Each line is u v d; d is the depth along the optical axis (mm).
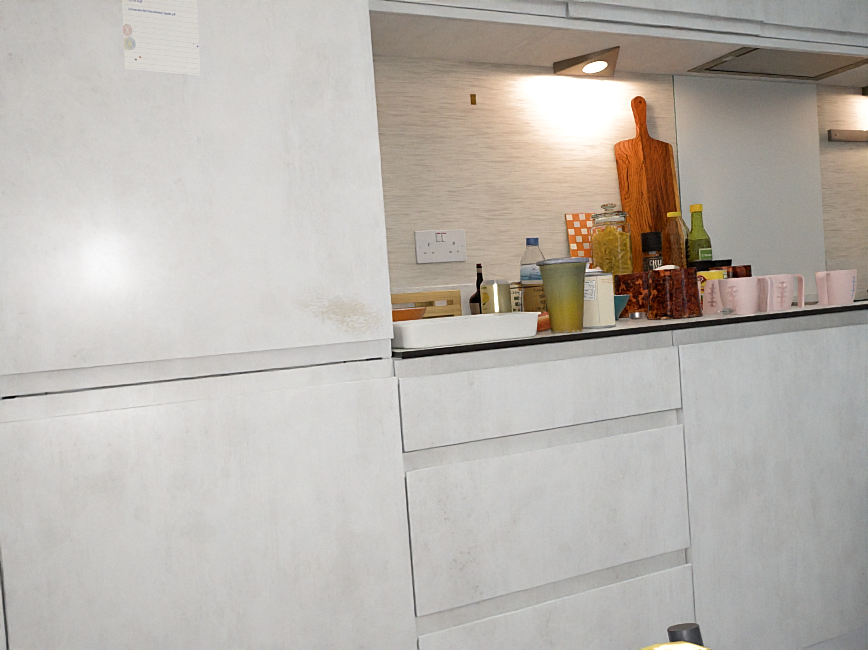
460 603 1338
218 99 1165
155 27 1127
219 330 1168
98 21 1097
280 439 1207
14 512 1056
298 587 1220
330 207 1238
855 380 1747
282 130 1206
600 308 1524
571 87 2210
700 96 2398
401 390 1291
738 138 2464
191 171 1150
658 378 1515
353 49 1253
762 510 1631
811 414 1690
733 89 2454
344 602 1252
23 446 1060
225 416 1172
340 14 1244
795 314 1641
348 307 1251
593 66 2126
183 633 1149
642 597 1501
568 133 2206
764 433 1633
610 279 1534
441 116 2041
